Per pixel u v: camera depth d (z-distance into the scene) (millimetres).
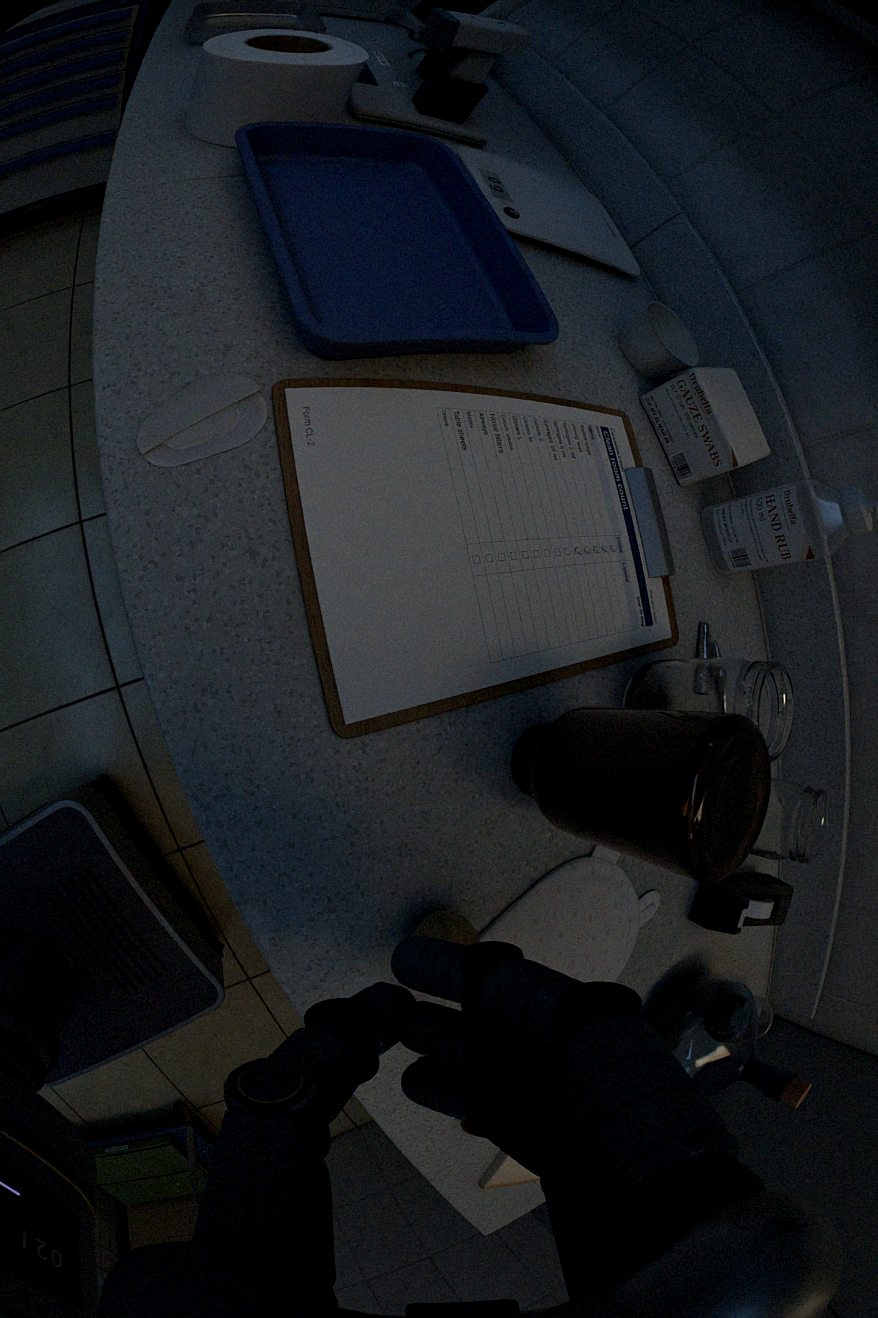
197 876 1000
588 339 359
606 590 350
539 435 322
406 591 276
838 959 466
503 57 280
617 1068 88
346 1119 1144
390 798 278
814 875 481
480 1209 320
